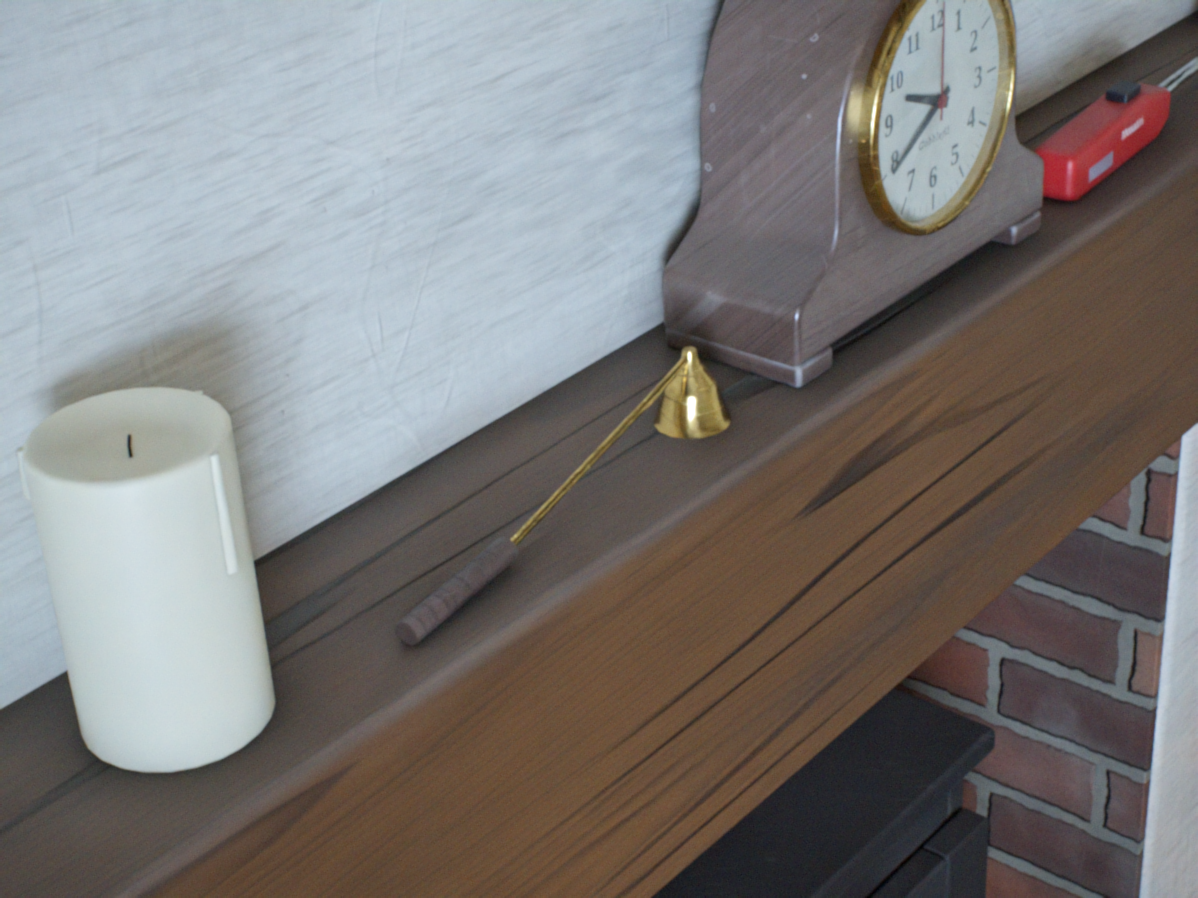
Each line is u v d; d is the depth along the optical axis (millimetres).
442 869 794
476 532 859
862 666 1013
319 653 788
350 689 767
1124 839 1787
